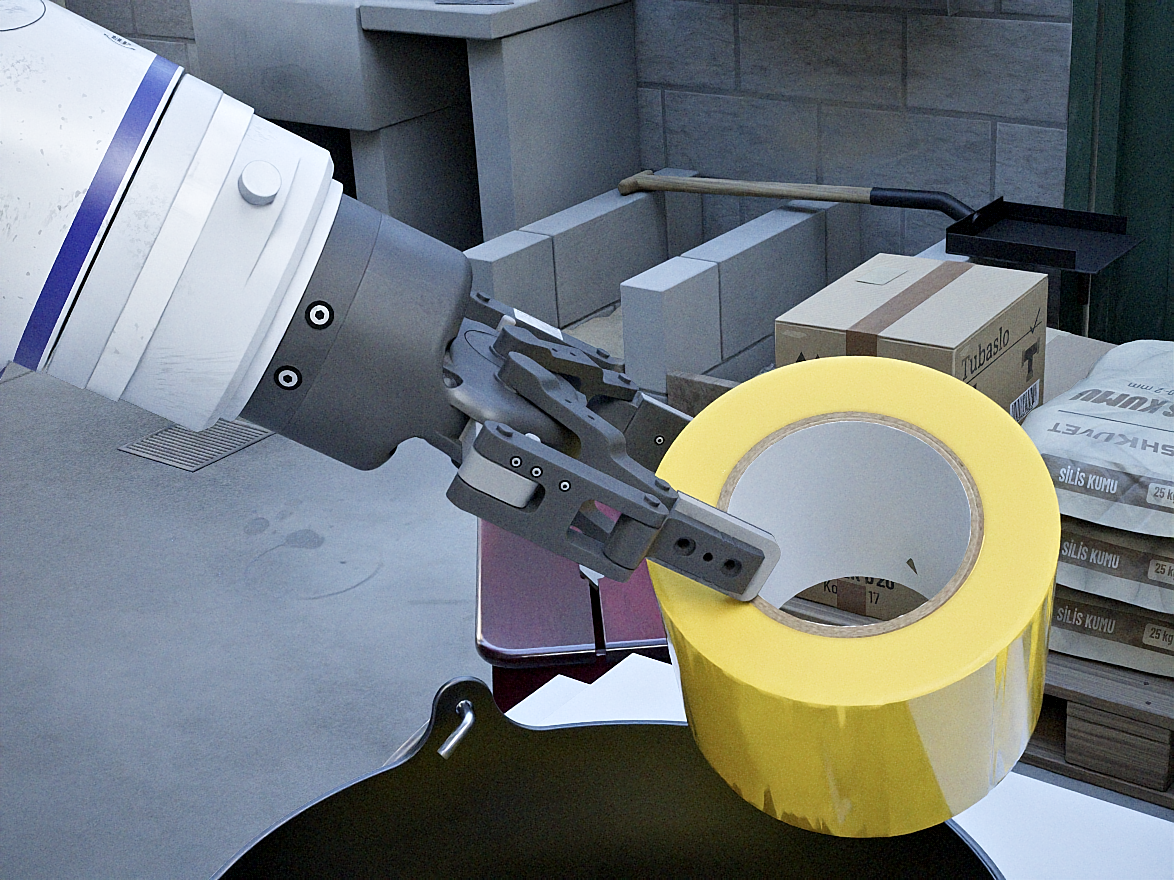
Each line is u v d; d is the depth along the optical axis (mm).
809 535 642
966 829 1108
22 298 492
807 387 599
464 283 537
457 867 829
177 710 2829
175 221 492
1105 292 3548
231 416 535
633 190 3880
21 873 2457
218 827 2528
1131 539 2430
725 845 826
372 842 806
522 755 829
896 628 543
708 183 3774
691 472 587
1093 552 2462
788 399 597
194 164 497
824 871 798
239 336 503
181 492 3607
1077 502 2431
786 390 600
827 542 649
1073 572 2476
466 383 531
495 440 500
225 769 2664
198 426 531
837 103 3764
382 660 2934
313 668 2924
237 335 502
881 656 538
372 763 2655
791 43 3780
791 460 601
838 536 647
